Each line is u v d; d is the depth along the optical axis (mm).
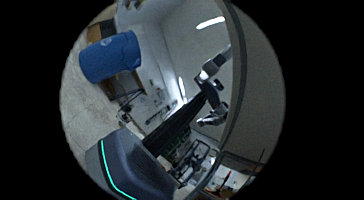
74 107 186
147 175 165
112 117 785
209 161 2218
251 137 212
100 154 132
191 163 1100
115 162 127
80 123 198
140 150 318
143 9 920
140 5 660
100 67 525
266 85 110
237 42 126
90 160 100
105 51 479
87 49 328
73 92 201
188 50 1902
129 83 1809
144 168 196
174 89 3061
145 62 1992
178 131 522
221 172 1668
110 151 152
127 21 1140
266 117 133
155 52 2131
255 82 141
